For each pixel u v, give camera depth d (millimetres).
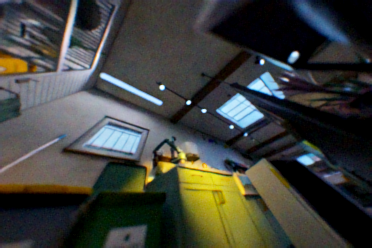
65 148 1067
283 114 802
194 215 740
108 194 608
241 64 2124
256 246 824
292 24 493
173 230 662
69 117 1378
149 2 1513
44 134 1081
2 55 746
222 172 1335
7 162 809
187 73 2271
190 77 2340
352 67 440
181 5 1576
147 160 1541
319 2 177
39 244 397
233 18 450
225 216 871
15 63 777
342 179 4573
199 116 3197
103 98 2094
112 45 1781
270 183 1058
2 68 731
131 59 1956
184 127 3237
